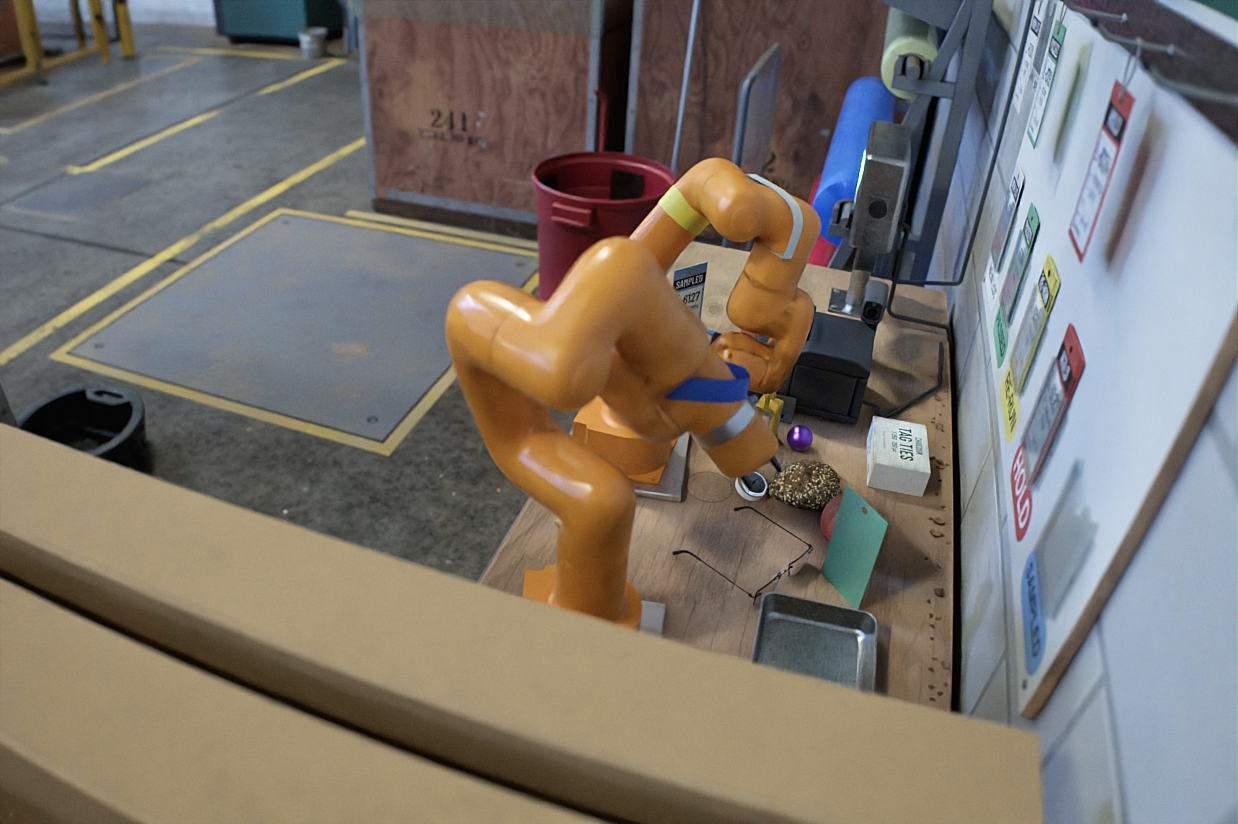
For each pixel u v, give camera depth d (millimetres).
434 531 2499
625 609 978
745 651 1045
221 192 4614
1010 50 1699
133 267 3826
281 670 587
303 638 577
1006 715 827
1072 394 816
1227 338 499
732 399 913
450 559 2409
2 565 678
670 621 1082
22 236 4103
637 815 536
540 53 3665
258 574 623
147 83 6650
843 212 2022
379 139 4173
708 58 3466
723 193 1104
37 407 2632
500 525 2535
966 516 1270
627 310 721
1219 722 424
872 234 1578
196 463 2689
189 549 639
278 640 574
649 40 3502
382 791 486
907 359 1644
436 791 488
